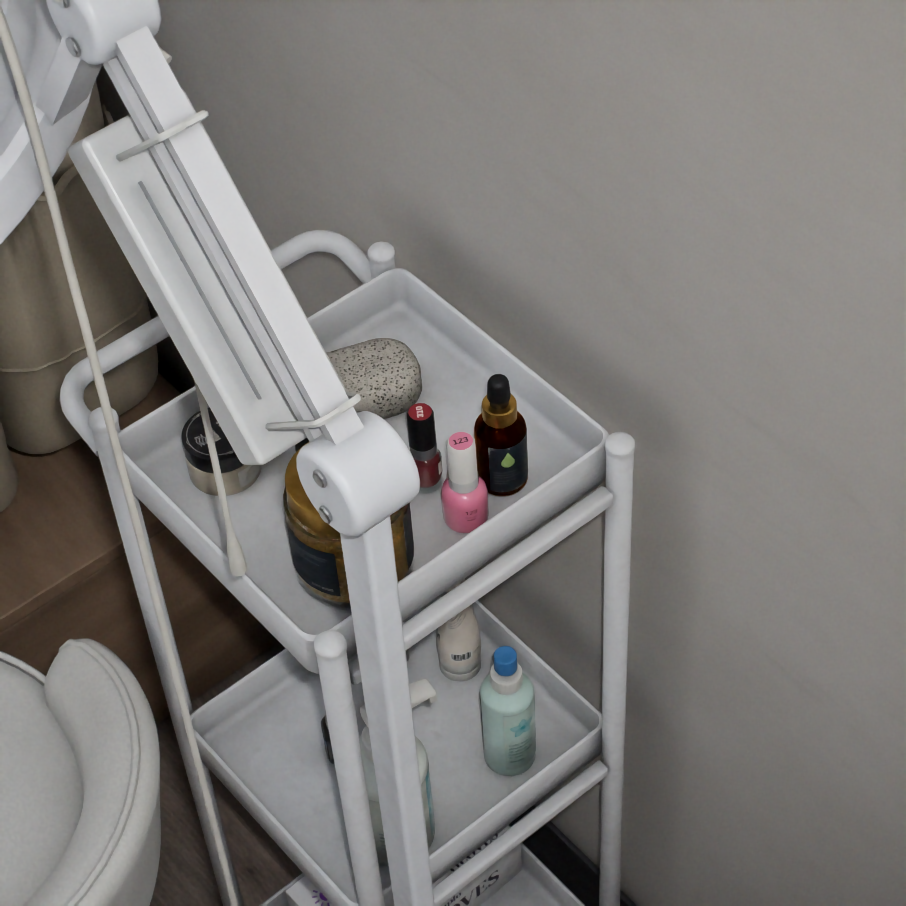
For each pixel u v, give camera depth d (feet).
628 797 5.469
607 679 4.708
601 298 4.167
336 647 3.788
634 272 4.010
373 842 4.345
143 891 4.426
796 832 4.760
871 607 3.964
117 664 4.605
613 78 3.709
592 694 5.293
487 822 4.812
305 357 2.527
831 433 3.754
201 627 6.627
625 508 4.225
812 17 3.178
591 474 4.172
